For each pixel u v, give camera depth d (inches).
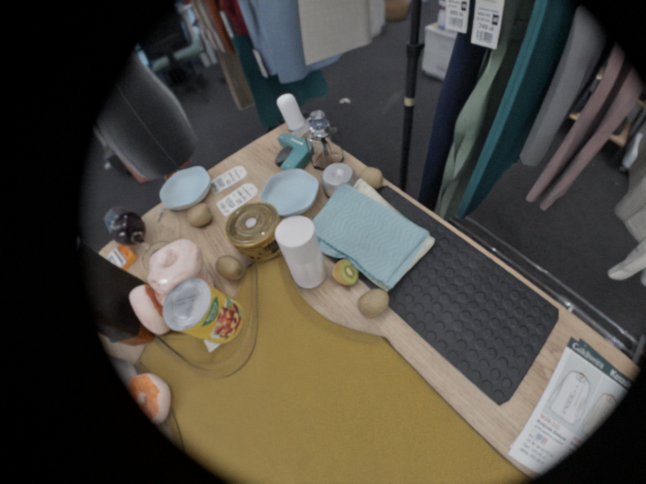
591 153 15.14
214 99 94.74
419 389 14.25
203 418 13.25
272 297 17.26
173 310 12.99
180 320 12.68
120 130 21.36
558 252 56.92
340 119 84.09
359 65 103.58
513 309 16.45
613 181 68.11
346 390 14.26
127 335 13.81
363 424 13.31
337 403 13.90
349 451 12.59
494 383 14.19
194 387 14.18
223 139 81.01
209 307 13.14
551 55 15.81
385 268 17.23
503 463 11.92
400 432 13.06
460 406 13.77
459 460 12.18
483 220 62.04
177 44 75.78
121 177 74.30
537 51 13.64
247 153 25.20
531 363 14.64
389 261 17.59
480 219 62.21
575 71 13.87
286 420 13.40
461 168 26.77
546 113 16.65
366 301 15.35
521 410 13.43
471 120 21.89
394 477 11.85
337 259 18.86
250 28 29.97
